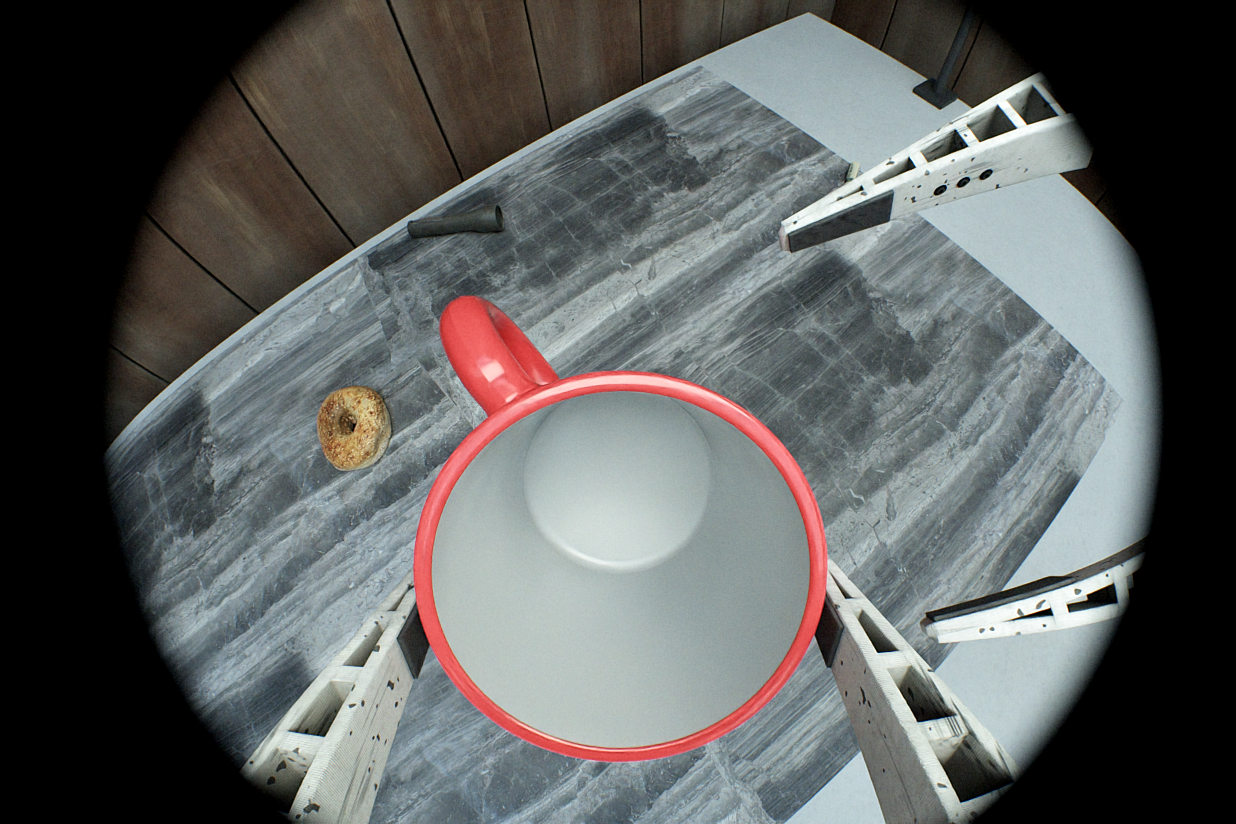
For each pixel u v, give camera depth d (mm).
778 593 101
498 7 529
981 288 550
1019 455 468
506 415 83
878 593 426
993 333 525
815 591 87
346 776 60
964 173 106
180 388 549
